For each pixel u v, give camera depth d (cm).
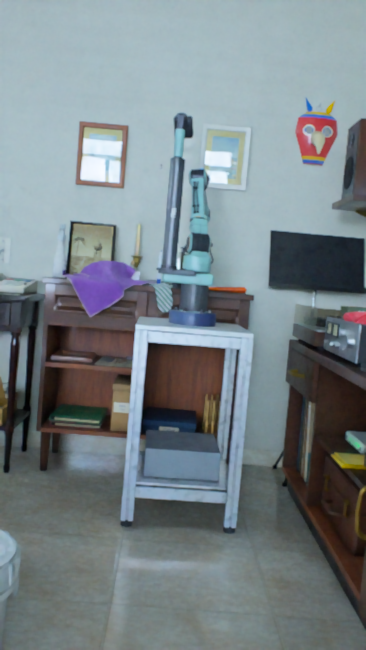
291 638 160.0
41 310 303.4
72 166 298.9
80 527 217.7
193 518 234.7
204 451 230.1
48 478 265.3
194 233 234.4
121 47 295.5
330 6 296.4
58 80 295.9
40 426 270.7
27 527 213.9
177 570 191.8
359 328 189.1
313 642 159.0
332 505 212.3
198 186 244.2
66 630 155.0
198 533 221.2
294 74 298.2
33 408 306.7
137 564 193.5
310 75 298.4
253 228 303.0
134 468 219.9
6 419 274.3
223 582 186.7
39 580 178.5
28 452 299.8
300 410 274.8
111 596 173.1
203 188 244.3
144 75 296.6
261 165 300.9
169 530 221.6
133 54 295.8
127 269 281.5
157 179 300.2
